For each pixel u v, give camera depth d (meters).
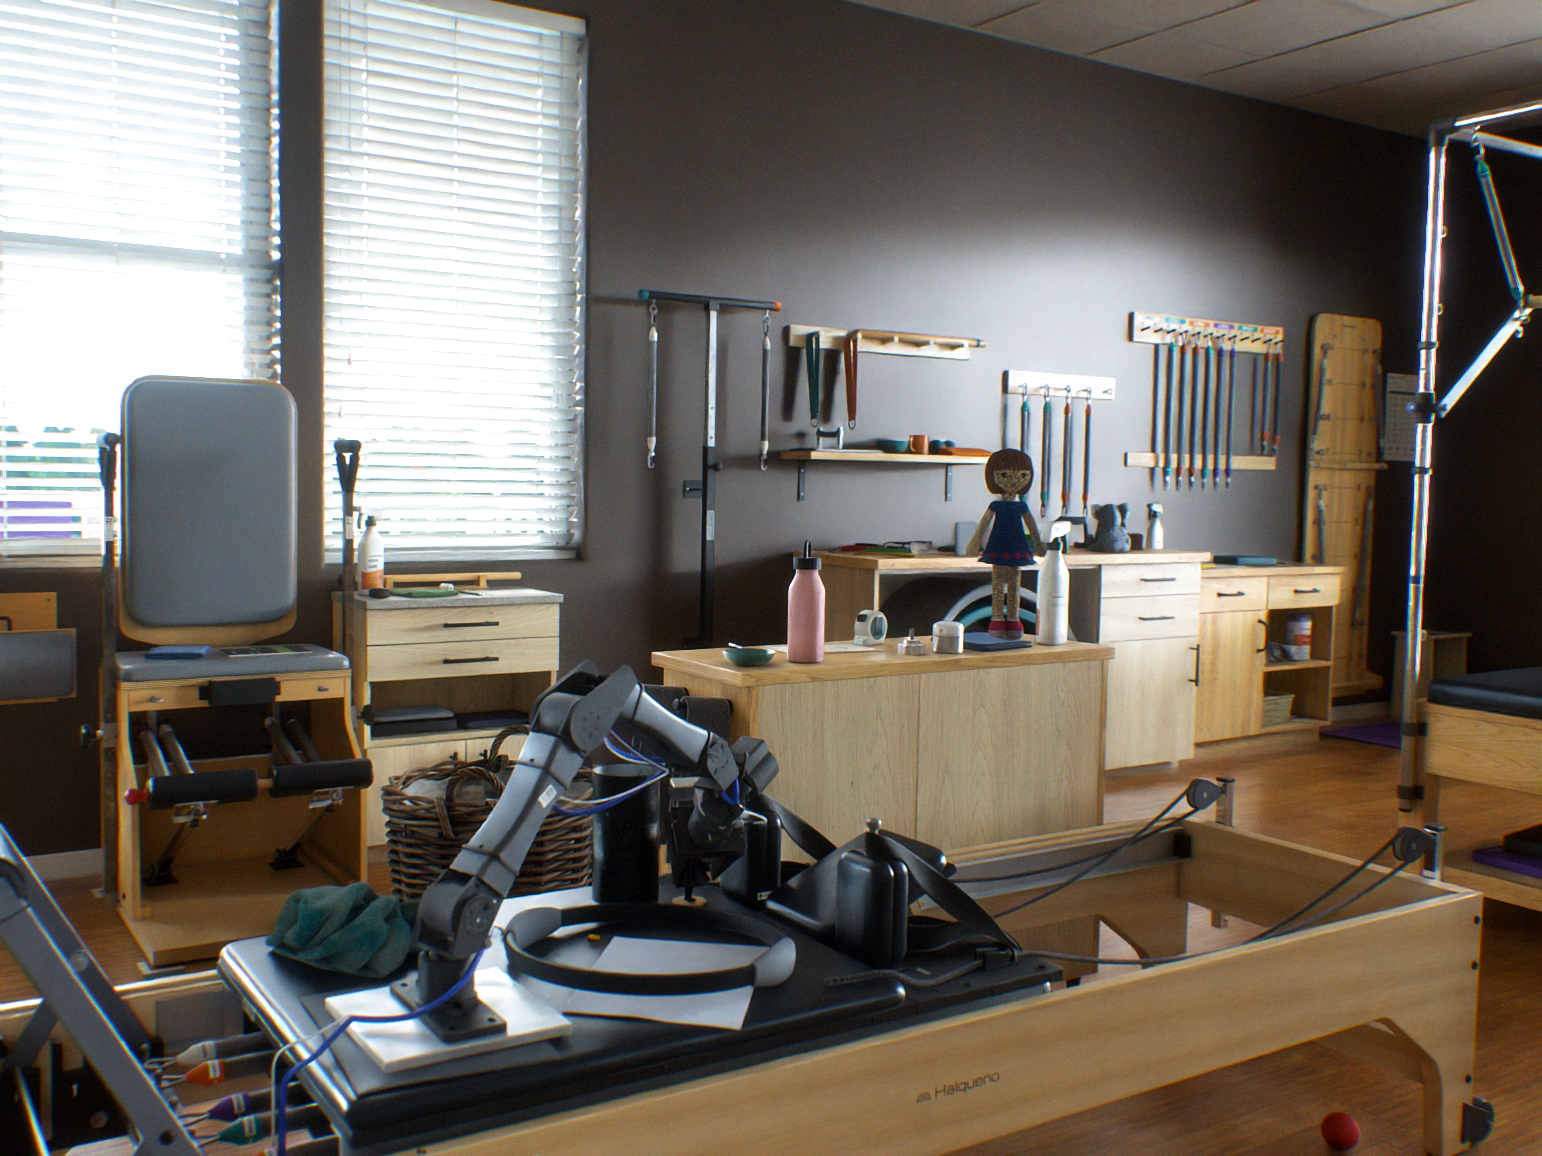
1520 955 3.577
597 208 4.760
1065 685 3.022
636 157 4.824
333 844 4.014
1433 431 7.325
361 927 1.836
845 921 1.978
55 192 3.947
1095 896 2.872
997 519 3.208
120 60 4.002
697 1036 1.672
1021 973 1.963
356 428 4.436
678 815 2.075
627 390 4.864
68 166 3.973
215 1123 2.534
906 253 5.465
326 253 4.368
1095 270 6.006
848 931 1.973
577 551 4.862
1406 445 7.249
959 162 5.575
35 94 3.896
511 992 1.732
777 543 5.235
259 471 4.016
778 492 5.223
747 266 5.088
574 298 4.804
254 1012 1.784
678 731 1.898
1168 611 5.660
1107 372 6.084
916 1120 1.816
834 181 5.265
